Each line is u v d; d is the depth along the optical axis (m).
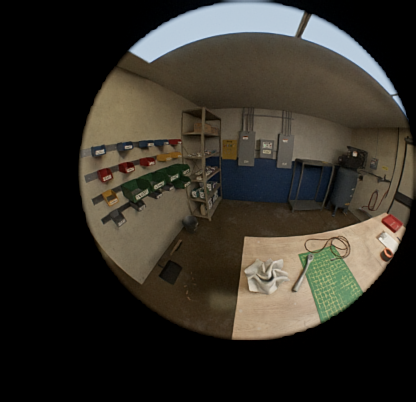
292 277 0.325
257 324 0.116
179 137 1.496
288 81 0.943
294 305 0.179
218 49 0.484
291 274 0.343
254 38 0.378
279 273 0.324
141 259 0.561
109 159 0.404
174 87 0.965
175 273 0.745
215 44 0.421
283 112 2.098
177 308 0.319
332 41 0.188
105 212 0.320
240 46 0.468
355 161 1.544
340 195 1.851
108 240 0.260
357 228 0.517
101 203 0.296
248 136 2.255
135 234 0.613
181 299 0.446
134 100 0.531
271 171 2.543
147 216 0.858
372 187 1.348
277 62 0.640
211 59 0.603
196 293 0.583
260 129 2.299
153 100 0.788
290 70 0.724
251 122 2.269
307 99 1.310
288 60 0.580
